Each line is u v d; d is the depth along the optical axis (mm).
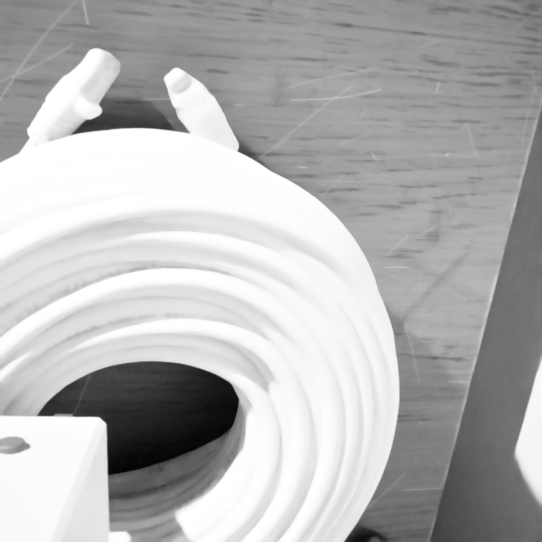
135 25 261
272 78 280
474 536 427
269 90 281
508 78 305
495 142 313
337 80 286
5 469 176
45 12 252
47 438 190
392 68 290
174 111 275
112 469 321
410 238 319
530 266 387
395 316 331
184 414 320
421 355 342
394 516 372
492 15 294
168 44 266
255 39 273
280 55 277
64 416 257
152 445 322
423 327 337
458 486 441
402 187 310
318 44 280
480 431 423
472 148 312
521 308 393
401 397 347
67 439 189
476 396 427
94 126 269
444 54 294
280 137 288
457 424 362
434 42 291
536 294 383
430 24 288
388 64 290
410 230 318
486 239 329
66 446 186
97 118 268
